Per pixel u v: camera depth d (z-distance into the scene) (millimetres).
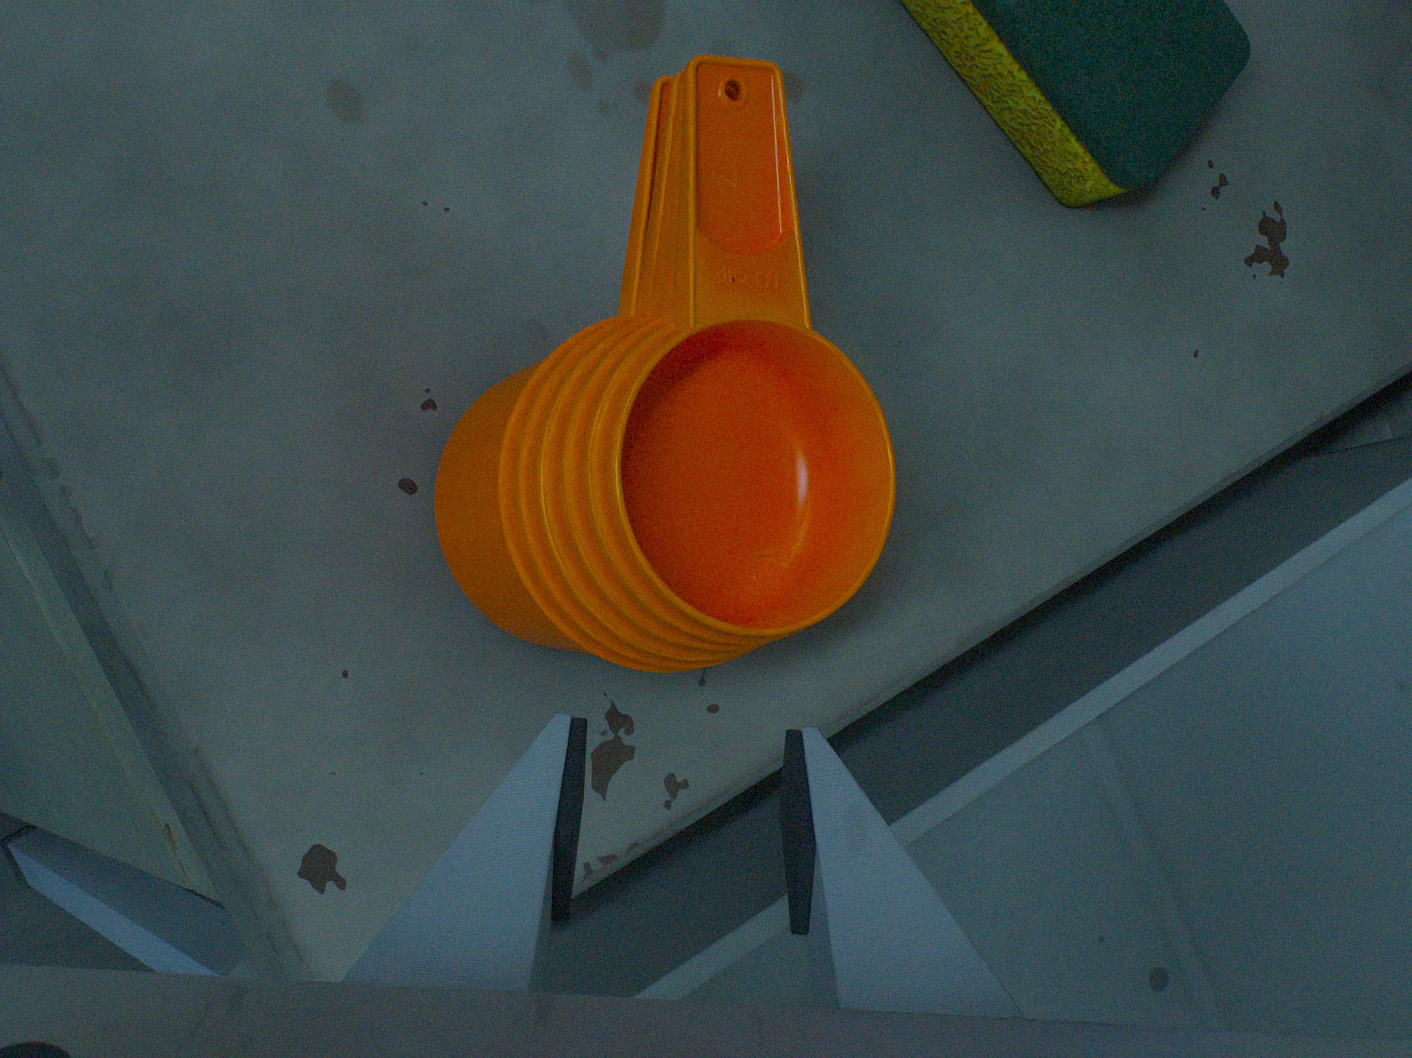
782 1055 142
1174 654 631
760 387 431
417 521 470
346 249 465
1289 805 921
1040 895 986
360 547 463
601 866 489
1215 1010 1031
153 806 636
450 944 191
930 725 663
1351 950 933
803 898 221
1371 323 623
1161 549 752
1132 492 574
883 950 195
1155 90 543
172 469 444
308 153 462
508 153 486
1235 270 597
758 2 522
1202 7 553
